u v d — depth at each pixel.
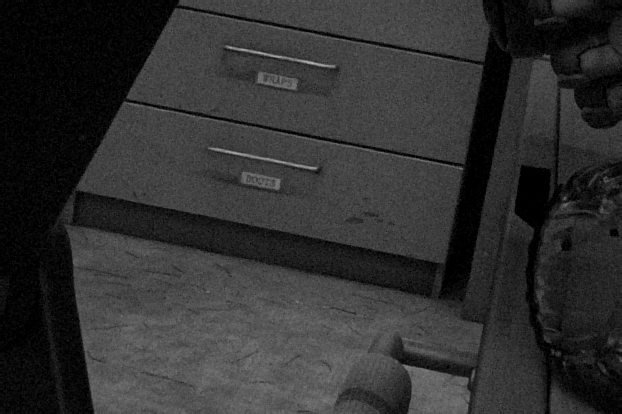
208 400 2.996
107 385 2.983
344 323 3.614
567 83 0.446
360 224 3.901
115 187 3.975
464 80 3.797
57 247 1.131
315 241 3.980
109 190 3.979
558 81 0.446
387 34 3.803
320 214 3.911
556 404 0.433
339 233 3.913
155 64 3.900
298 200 3.913
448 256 3.995
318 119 3.867
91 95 0.998
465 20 3.770
